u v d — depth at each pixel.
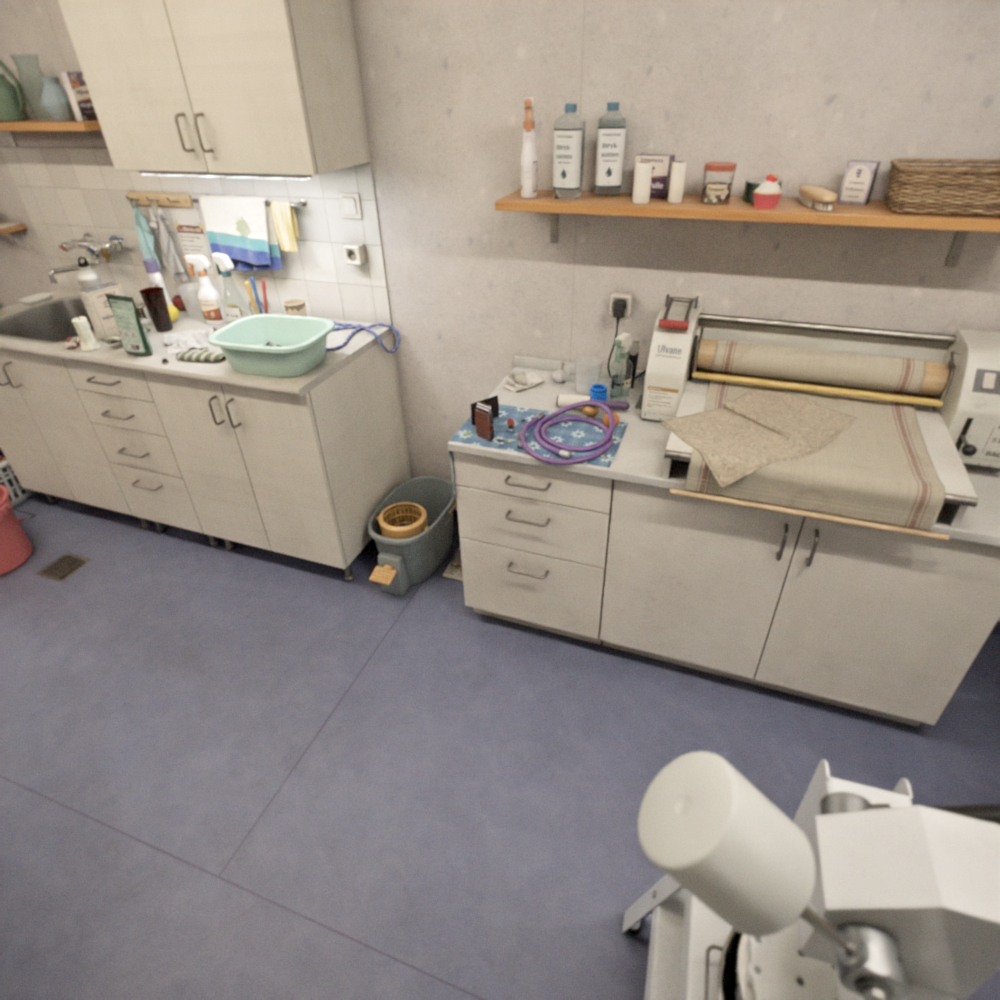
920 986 0.649
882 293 1.784
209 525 2.592
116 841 1.705
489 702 2.044
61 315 2.843
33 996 1.421
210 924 1.532
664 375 1.830
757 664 1.930
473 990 1.408
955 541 1.499
